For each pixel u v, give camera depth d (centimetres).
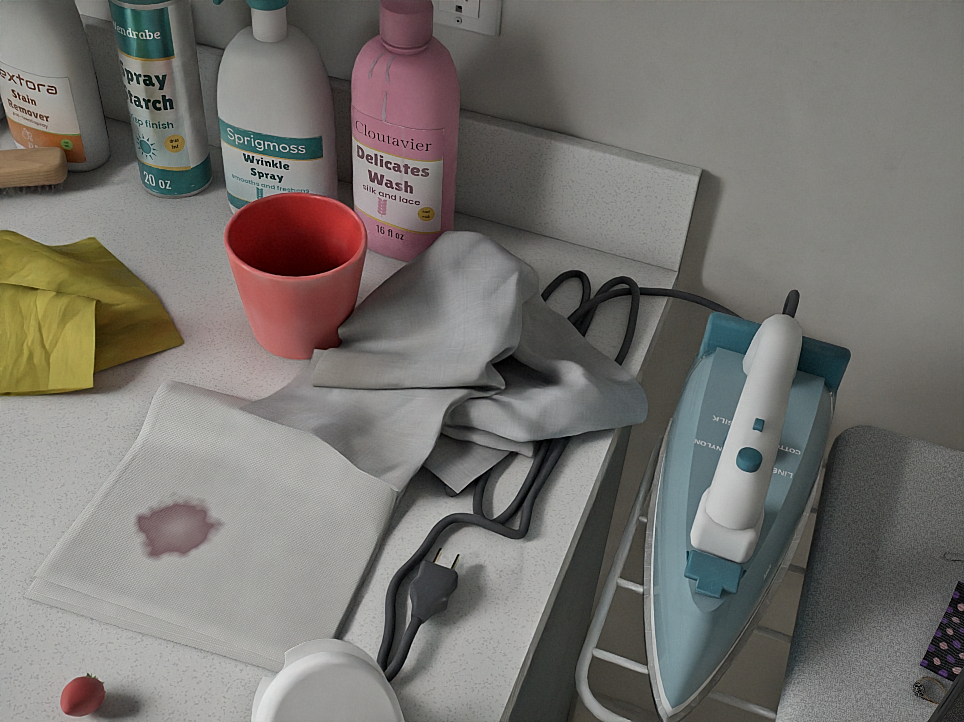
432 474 80.0
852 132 86.1
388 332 86.9
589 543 105.9
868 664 71.8
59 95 98.5
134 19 90.2
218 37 102.2
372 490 76.9
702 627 67.3
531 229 101.0
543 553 75.5
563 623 103.9
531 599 72.8
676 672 68.0
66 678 67.0
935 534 79.9
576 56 90.4
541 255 99.0
